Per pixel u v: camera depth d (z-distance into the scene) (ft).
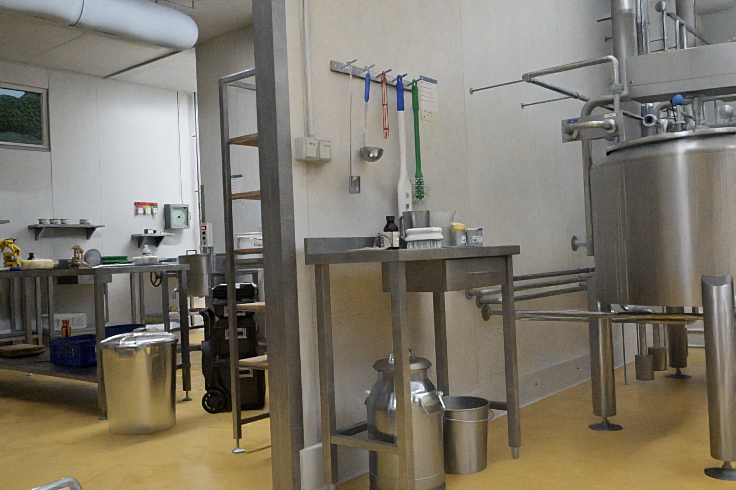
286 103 8.812
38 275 14.953
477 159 12.352
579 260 15.530
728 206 8.887
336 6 9.641
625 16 16.306
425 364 8.545
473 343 11.978
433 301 10.631
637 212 9.518
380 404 8.414
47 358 16.926
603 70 17.135
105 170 28.510
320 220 9.207
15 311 25.535
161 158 30.567
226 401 13.835
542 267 14.117
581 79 16.066
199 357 21.786
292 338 8.711
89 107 28.098
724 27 23.732
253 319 13.941
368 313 9.874
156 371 12.341
